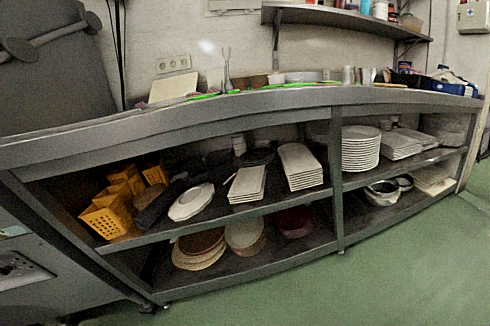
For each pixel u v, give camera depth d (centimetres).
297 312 63.1
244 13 68.7
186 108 31.2
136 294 34.1
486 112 126.4
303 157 78.4
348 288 78.1
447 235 112.3
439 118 139.9
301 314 62.6
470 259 92.4
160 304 40.3
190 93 57.9
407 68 140.5
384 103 66.8
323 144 110.1
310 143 119.6
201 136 38.1
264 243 78.7
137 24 36.9
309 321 60.1
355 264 91.9
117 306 31.8
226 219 51.5
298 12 71.4
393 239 110.1
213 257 63.8
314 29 96.9
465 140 133.2
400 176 143.5
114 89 41.0
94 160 18.9
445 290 75.7
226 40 71.0
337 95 55.0
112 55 34.8
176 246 59.7
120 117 20.5
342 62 118.8
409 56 140.4
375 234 113.7
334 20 88.6
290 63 99.9
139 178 46.4
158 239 36.4
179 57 58.2
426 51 124.0
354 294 75.2
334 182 72.2
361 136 86.1
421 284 80.3
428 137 126.2
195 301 52.1
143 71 48.4
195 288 50.4
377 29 106.0
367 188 112.3
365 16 81.4
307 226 86.3
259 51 85.6
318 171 71.4
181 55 59.0
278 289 72.1
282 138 110.6
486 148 261.7
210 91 67.8
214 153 88.1
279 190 68.6
